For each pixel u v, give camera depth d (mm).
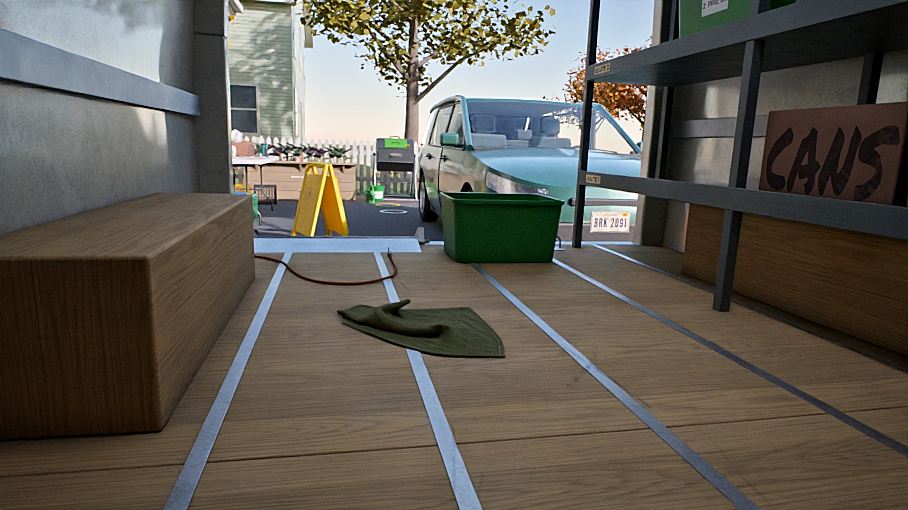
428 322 1222
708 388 935
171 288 776
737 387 943
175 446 698
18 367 676
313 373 938
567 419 809
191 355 880
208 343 996
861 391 942
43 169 919
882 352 1142
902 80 1371
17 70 807
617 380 955
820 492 649
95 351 691
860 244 1211
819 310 1317
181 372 823
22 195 856
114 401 708
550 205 1881
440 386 906
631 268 1899
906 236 930
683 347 1132
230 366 953
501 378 946
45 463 649
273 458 682
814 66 1624
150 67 1474
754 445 753
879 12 999
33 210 888
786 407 872
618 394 896
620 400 875
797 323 1321
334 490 623
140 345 701
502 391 896
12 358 673
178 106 1641
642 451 728
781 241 1431
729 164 1987
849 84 1512
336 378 921
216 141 1958
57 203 965
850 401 901
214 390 859
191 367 879
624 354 1081
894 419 842
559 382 939
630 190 1823
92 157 1106
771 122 1296
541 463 692
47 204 931
